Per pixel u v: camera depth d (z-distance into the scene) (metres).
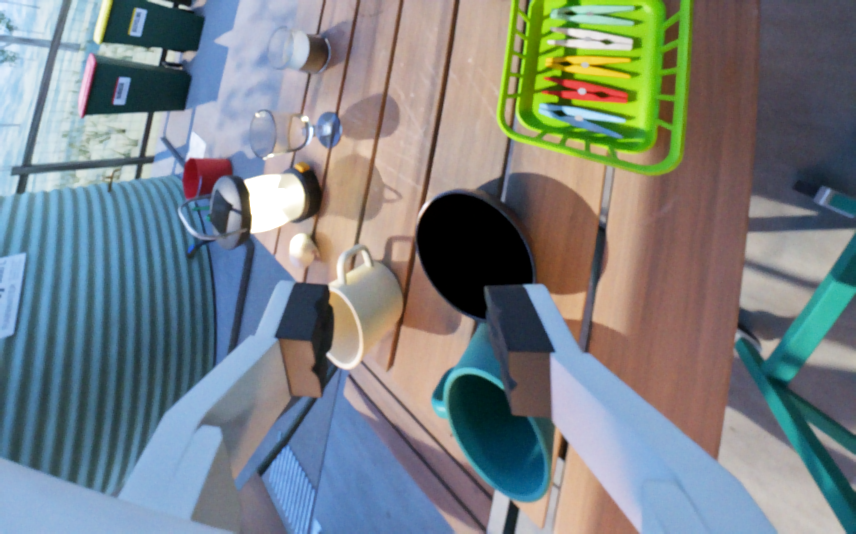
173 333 1.524
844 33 0.523
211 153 2.263
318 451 1.117
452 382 0.229
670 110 0.237
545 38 0.315
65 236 1.541
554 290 0.263
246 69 2.140
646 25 0.258
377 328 0.309
